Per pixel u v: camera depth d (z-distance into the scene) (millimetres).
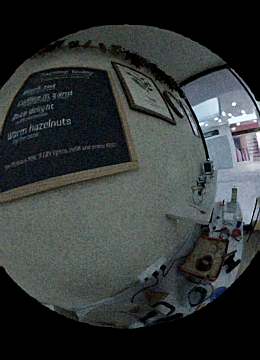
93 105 219
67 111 178
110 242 226
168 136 435
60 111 167
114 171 233
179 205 385
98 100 228
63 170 176
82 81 193
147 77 452
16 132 98
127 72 332
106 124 240
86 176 195
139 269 273
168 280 245
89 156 210
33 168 136
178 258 387
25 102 93
